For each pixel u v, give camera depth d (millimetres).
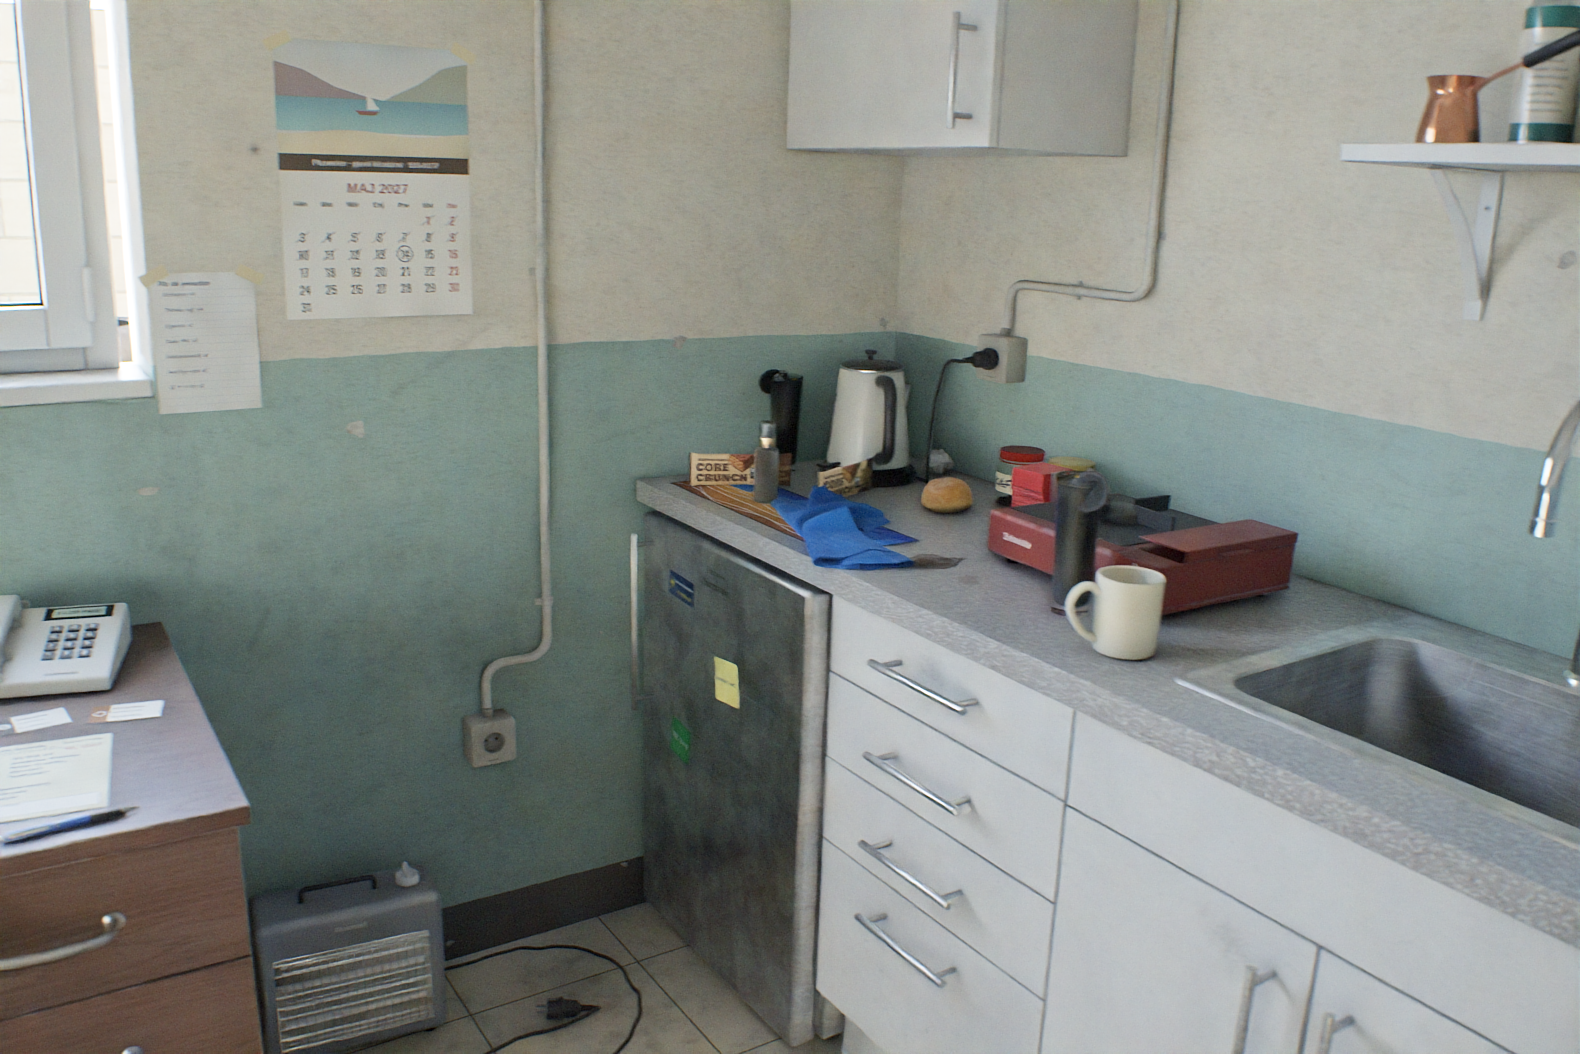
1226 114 1890
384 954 2086
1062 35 1926
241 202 1886
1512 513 1597
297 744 2125
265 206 1906
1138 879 1454
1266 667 1493
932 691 1676
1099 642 1517
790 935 2060
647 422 2354
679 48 2217
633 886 2579
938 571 1836
